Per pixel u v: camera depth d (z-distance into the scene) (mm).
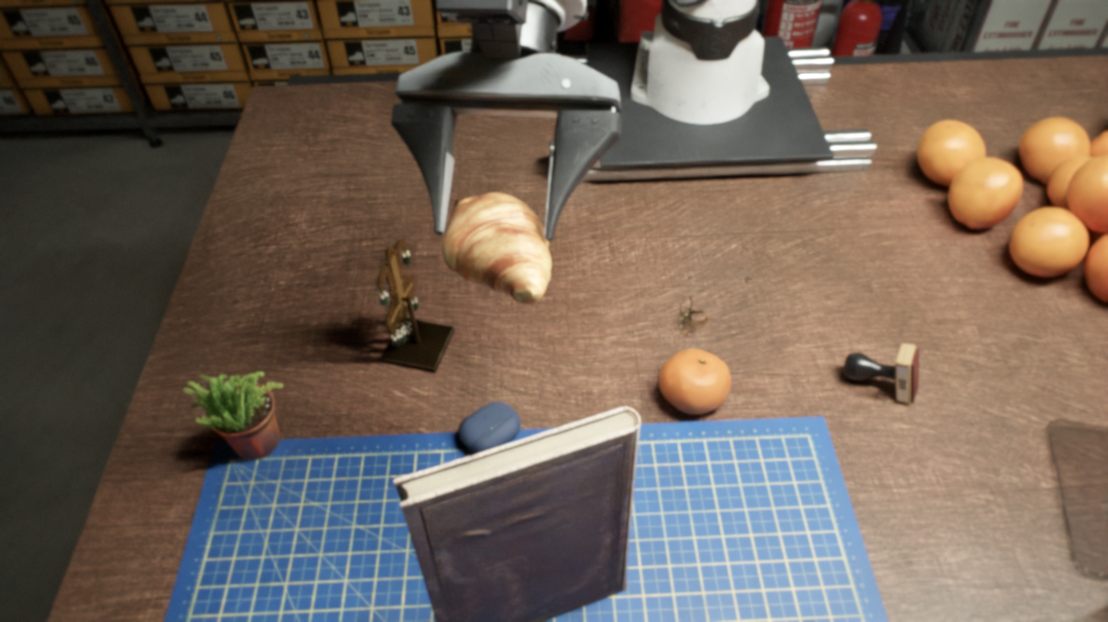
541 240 512
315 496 777
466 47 2351
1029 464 791
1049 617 691
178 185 2393
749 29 1034
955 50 2487
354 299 954
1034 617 691
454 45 2345
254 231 1037
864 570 719
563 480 545
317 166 1125
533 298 483
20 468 1751
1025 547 734
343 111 1214
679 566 724
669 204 1059
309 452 810
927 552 732
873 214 1040
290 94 1247
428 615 698
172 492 785
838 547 734
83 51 2328
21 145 2539
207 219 1054
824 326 914
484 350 899
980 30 2344
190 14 2261
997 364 874
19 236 2253
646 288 958
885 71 1264
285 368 886
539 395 856
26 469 1749
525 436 819
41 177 2429
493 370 880
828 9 2504
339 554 737
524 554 597
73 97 2432
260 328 926
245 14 2263
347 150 1149
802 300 942
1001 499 766
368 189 1090
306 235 1030
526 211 527
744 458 798
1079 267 970
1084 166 906
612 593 703
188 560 735
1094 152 1037
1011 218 1031
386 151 1146
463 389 863
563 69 515
